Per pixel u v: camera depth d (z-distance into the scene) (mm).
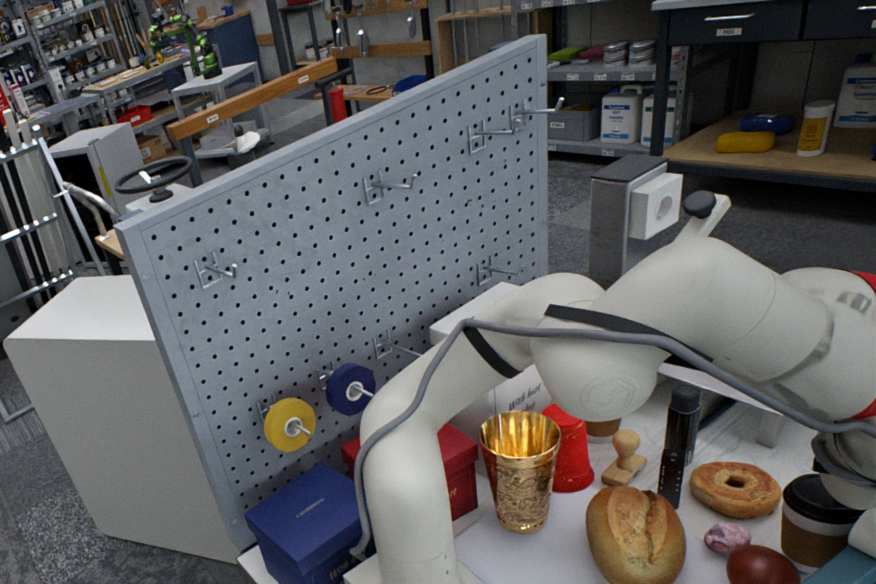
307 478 916
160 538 2292
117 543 2427
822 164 2709
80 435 2136
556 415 888
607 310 522
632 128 3587
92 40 7593
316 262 859
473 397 710
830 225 2726
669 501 845
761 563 699
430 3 4751
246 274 820
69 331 1905
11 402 3554
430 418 711
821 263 2550
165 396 1820
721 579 758
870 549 620
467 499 924
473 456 884
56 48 7472
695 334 494
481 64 854
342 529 824
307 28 7818
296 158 789
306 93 7507
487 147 912
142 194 4630
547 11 3957
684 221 3071
